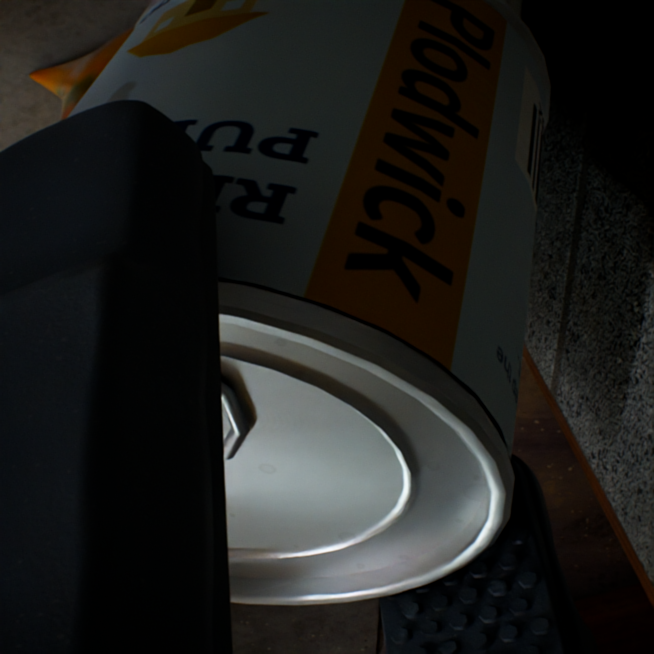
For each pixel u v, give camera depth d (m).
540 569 0.154
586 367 0.572
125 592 0.068
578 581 1.619
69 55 0.355
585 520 1.557
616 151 0.519
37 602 0.067
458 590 0.158
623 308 0.512
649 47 0.465
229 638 0.076
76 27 0.350
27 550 0.070
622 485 0.516
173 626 0.070
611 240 0.527
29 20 0.348
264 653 1.660
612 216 0.525
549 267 0.642
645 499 0.484
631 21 0.485
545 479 1.514
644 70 0.473
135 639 0.066
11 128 0.367
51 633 0.065
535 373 0.795
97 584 0.067
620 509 0.518
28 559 0.070
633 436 0.500
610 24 0.515
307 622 1.630
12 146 0.121
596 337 0.554
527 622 0.150
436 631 0.154
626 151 0.503
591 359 0.563
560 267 0.619
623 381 0.514
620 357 0.518
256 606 1.607
